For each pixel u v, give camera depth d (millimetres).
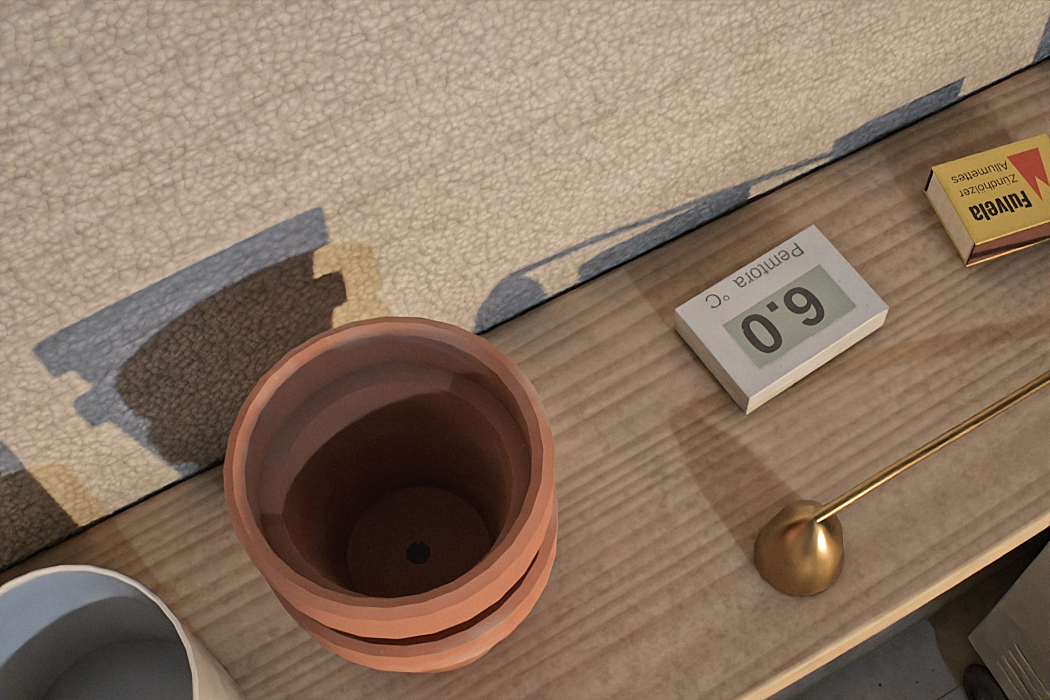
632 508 485
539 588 400
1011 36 545
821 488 485
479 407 396
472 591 351
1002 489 482
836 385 504
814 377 506
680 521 482
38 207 347
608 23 408
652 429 499
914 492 483
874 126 548
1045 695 1485
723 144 500
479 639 385
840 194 544
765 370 492
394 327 388
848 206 541
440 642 380
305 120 375
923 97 549
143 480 486
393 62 374
